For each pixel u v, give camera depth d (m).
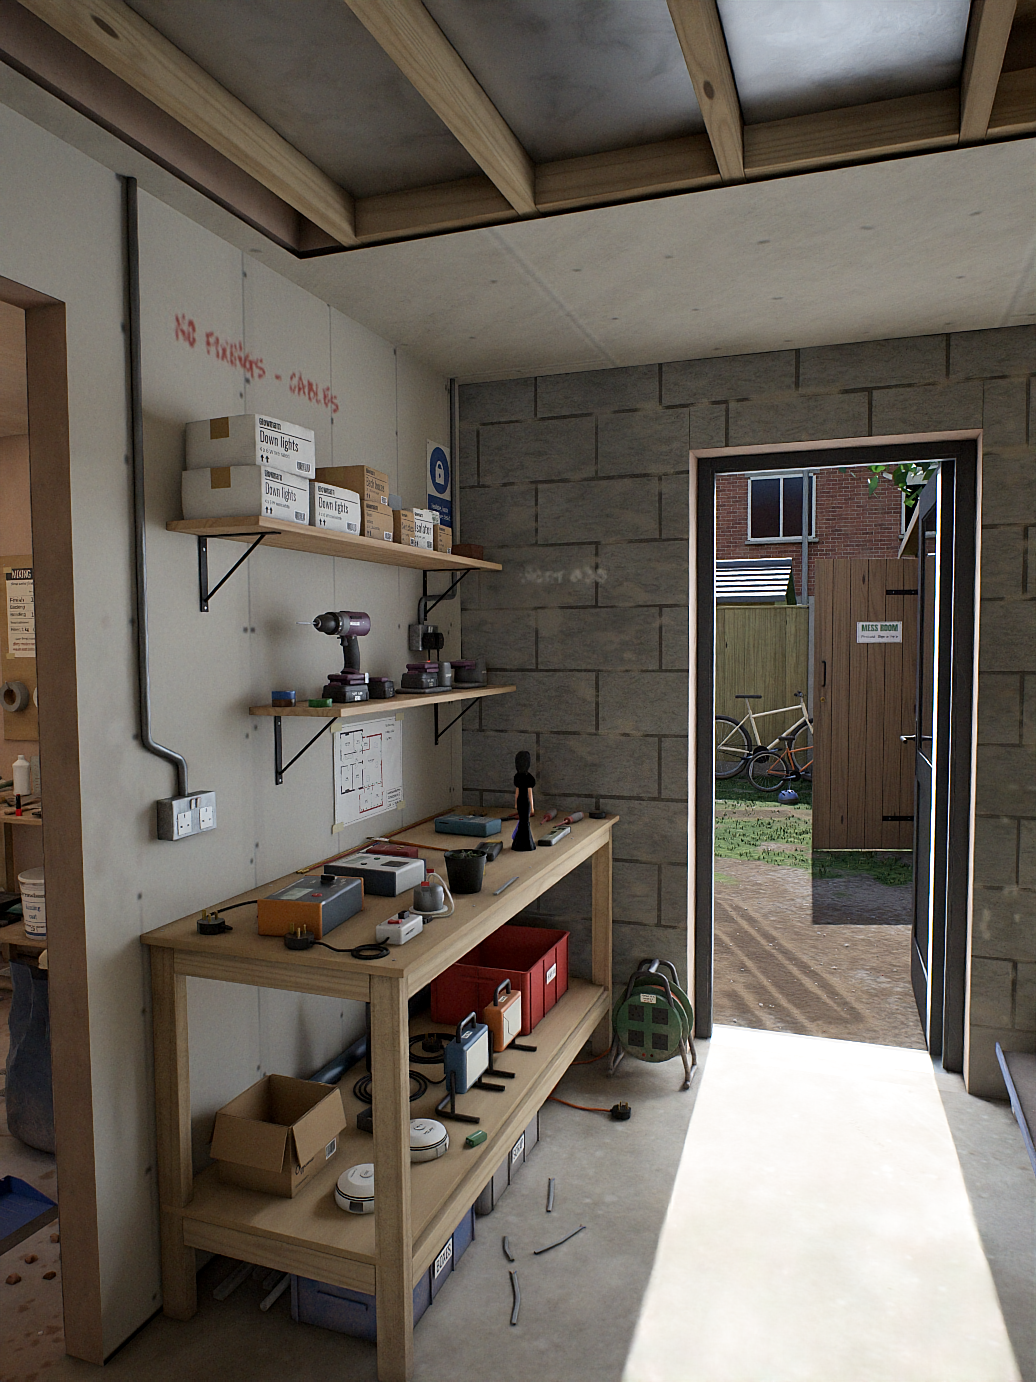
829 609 6.401
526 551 3.427
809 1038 3.448
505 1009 2.639
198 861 2.153
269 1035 2.421
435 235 2.239
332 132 1.926
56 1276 2.164
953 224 2.143
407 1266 1.833
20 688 4.241
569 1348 1.937
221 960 1.924
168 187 1.945
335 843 2.714
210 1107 2.202
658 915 3.336
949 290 2.553
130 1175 1.959
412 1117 2.384
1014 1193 2.464
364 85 1.762
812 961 4.274
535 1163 2.635
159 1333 1.983
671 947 3.324
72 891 1.845
